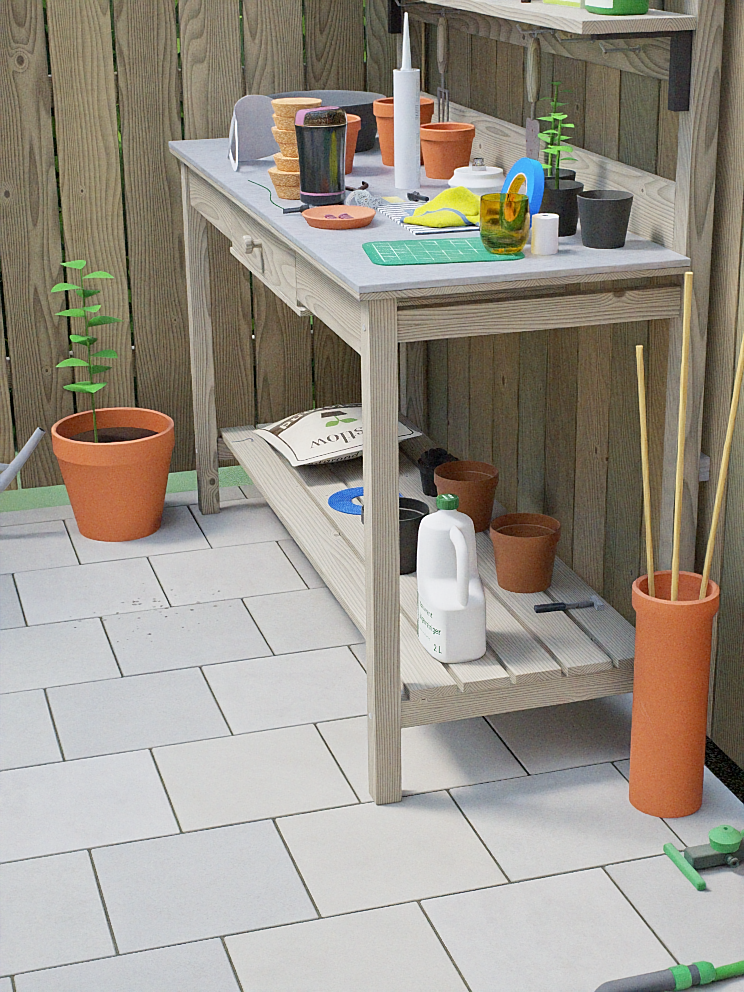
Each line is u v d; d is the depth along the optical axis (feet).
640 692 9.020
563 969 7.919
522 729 10.121
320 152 9.994
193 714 10.358
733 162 8.632
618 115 9.865
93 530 13.022
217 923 8.300
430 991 7.777
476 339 12.607
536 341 11.470
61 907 8.443
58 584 12.274
